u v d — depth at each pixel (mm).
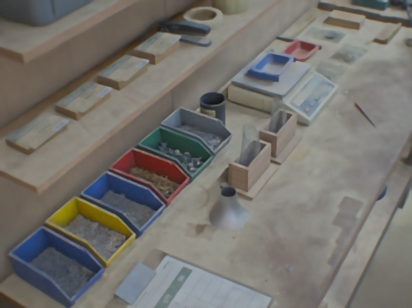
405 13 2335
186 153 1566
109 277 1239
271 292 1195
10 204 1190
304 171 1519
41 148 1039
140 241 1323
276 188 1465
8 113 1103
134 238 1297
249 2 1572
